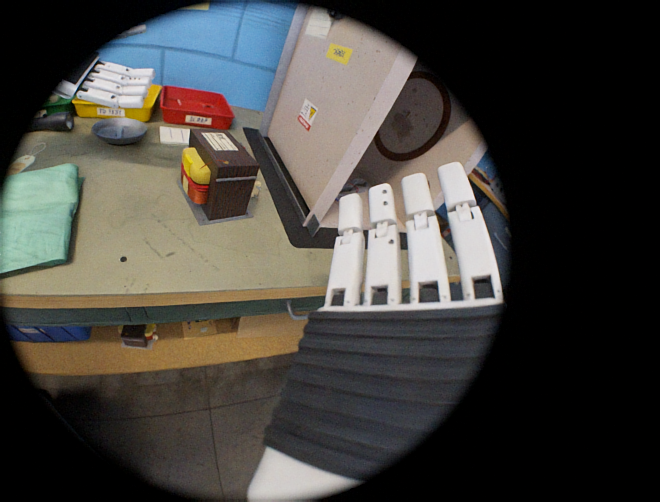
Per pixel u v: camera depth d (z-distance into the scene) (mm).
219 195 288
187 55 572
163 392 809
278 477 59
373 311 83
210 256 281
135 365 595
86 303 225
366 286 105
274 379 946
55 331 509
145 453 660
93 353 581
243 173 279
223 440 753
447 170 106
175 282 246
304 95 400
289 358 1024
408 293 523
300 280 294
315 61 360
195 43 550
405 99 417
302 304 425
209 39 549
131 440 675
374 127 249
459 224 91
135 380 808
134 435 689
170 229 293
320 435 61
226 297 274
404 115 425
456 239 88
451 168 105
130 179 339
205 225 315
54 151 340
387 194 127
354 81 277
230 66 619
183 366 629
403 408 54
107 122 409
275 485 57
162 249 270
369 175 528
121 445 653
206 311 366
